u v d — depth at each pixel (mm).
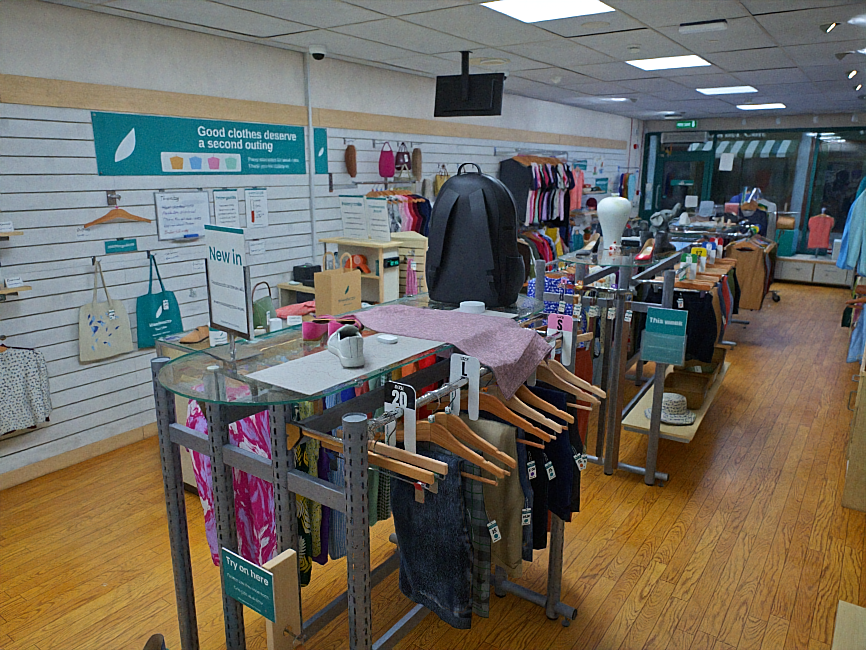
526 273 7775
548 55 5185
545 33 4344
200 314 4675
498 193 2341
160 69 4168
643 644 2547
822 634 2606
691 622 2671
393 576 2964
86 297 3975
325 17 3913
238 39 4596
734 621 2678
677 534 3315
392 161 5870
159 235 4302
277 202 5102
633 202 12115
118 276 4123
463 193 2377
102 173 3938
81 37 3747
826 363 6253
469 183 2369
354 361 1664
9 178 3534
